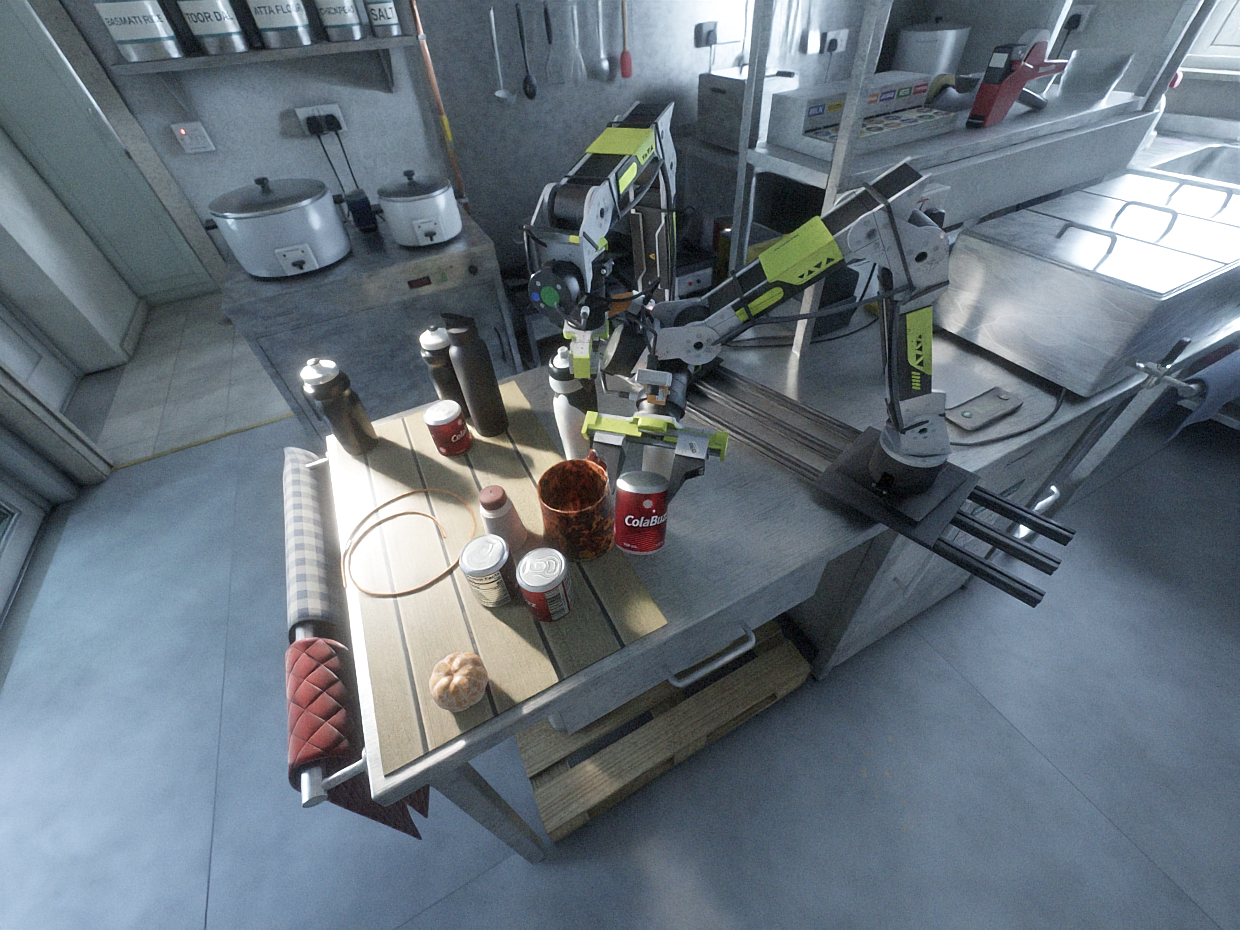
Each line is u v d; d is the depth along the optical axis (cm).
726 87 218.3
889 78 102.6
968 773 130.6
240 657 164.7
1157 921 109.9
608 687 68.6
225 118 178.5
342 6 161.3
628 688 72.3
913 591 134.4
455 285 189.9
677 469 60.6
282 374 180.9
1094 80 233.5
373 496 87.7
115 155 303.2
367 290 176.8
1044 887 114.5
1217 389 99.7
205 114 175.7
